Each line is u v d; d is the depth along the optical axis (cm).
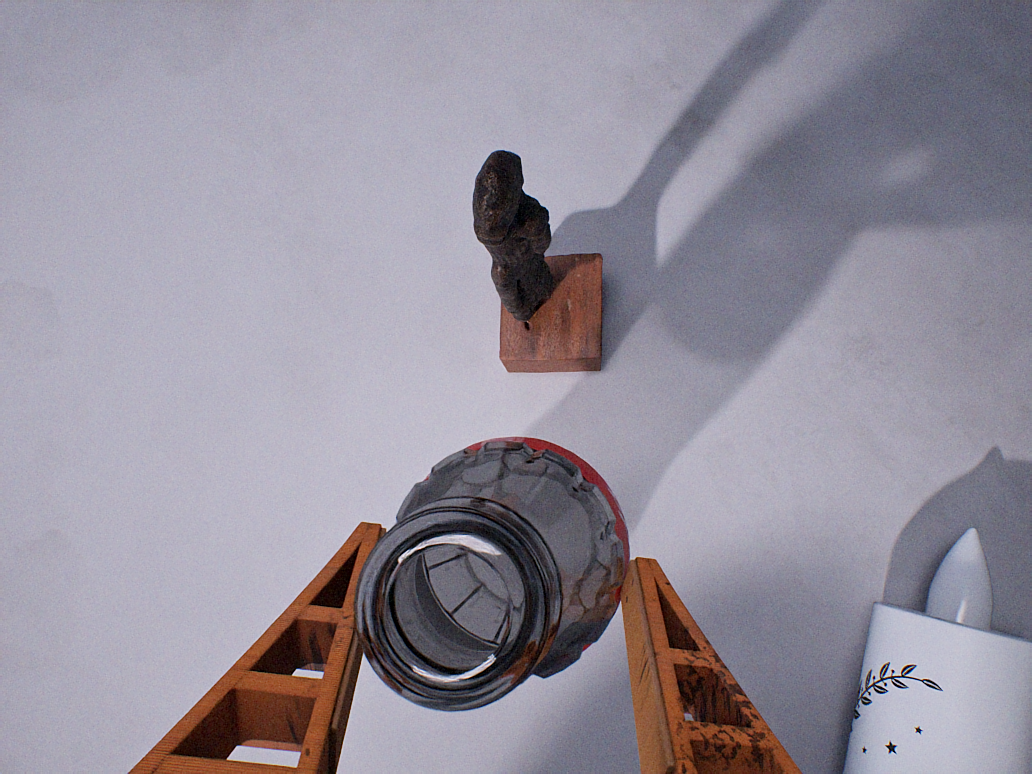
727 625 24.3
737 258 26.2
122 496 27.1
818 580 24.3
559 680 24.6
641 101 27.4
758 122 26.9
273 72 29.1
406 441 26.3
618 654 24.5
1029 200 25.5
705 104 27.2
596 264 24.1
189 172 28.8
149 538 26.7
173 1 30.1
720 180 26.7
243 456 26.8
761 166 26.6
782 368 25.4
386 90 28.5
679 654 12.4
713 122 27.0
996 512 24.1
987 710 19.2
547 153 27.5
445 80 28.3
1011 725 19.1
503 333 24.1
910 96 26.4
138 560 26.6
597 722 24.3
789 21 27.3
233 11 29.7
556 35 28.2
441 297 27.0
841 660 23.8
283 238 28.0
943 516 24.2
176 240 28.4
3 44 30.5
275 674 10.9
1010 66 26.3
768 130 26.8
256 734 11.2
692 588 24.6
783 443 25.0
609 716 24.3
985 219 25.5
